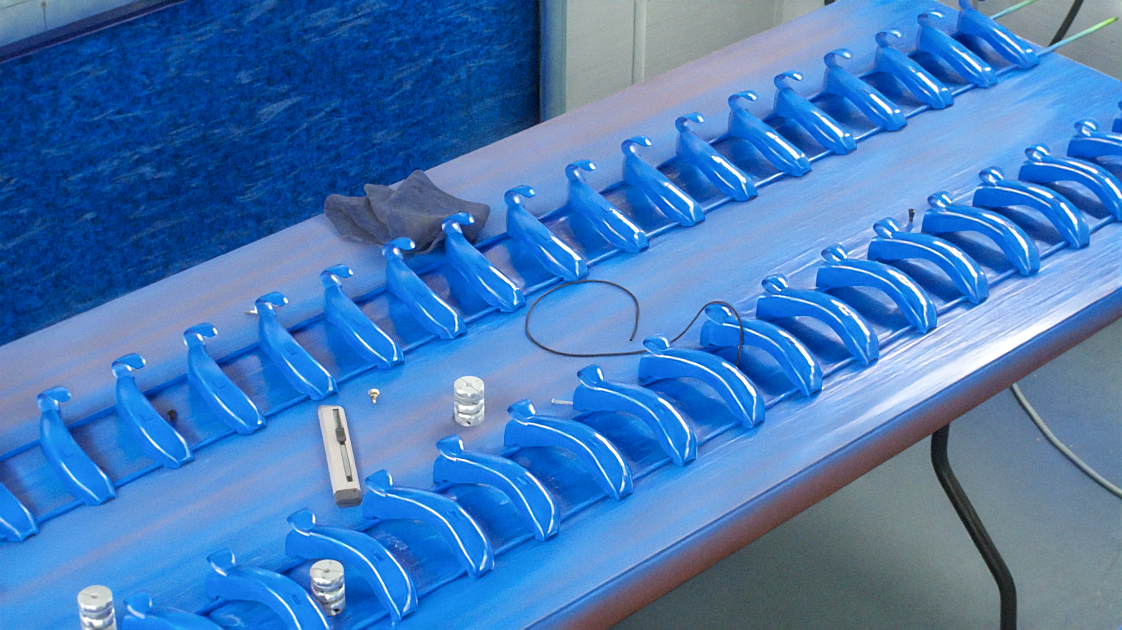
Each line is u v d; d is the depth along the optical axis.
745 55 3.446
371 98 3.865
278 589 2.337
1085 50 4.479
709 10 4.748
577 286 2.904
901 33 3.381
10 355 2.762
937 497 3.787
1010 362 2.804
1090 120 3.157
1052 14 4.509
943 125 3.270
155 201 3.642
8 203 3.452
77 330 2.809
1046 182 3.137
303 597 2.333
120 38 3.465
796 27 3.527
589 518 2.511
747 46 3.471
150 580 2.416
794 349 2.723
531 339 2.799
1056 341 2.860
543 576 2.428
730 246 2.989
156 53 3.522
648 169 3.063
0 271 3.494
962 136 3.243
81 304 3.628
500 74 4.050
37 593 2.396
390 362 2.742
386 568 2.380
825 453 2.615
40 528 2.486
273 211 3.822
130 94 3.521
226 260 2.947
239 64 3.641
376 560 2.384
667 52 4.714
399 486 2.488
